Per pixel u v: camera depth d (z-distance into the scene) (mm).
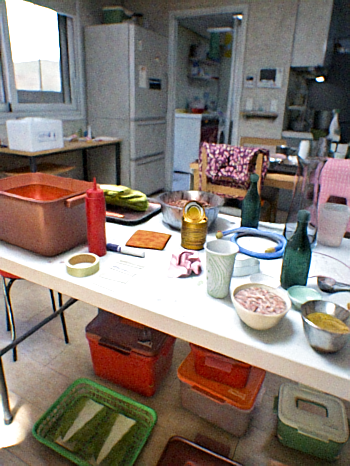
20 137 2643
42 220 874
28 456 1173
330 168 1873
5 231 978
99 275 840
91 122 3940
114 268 877
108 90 3710
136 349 1339
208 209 1090
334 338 571
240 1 3567
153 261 926
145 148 3978
